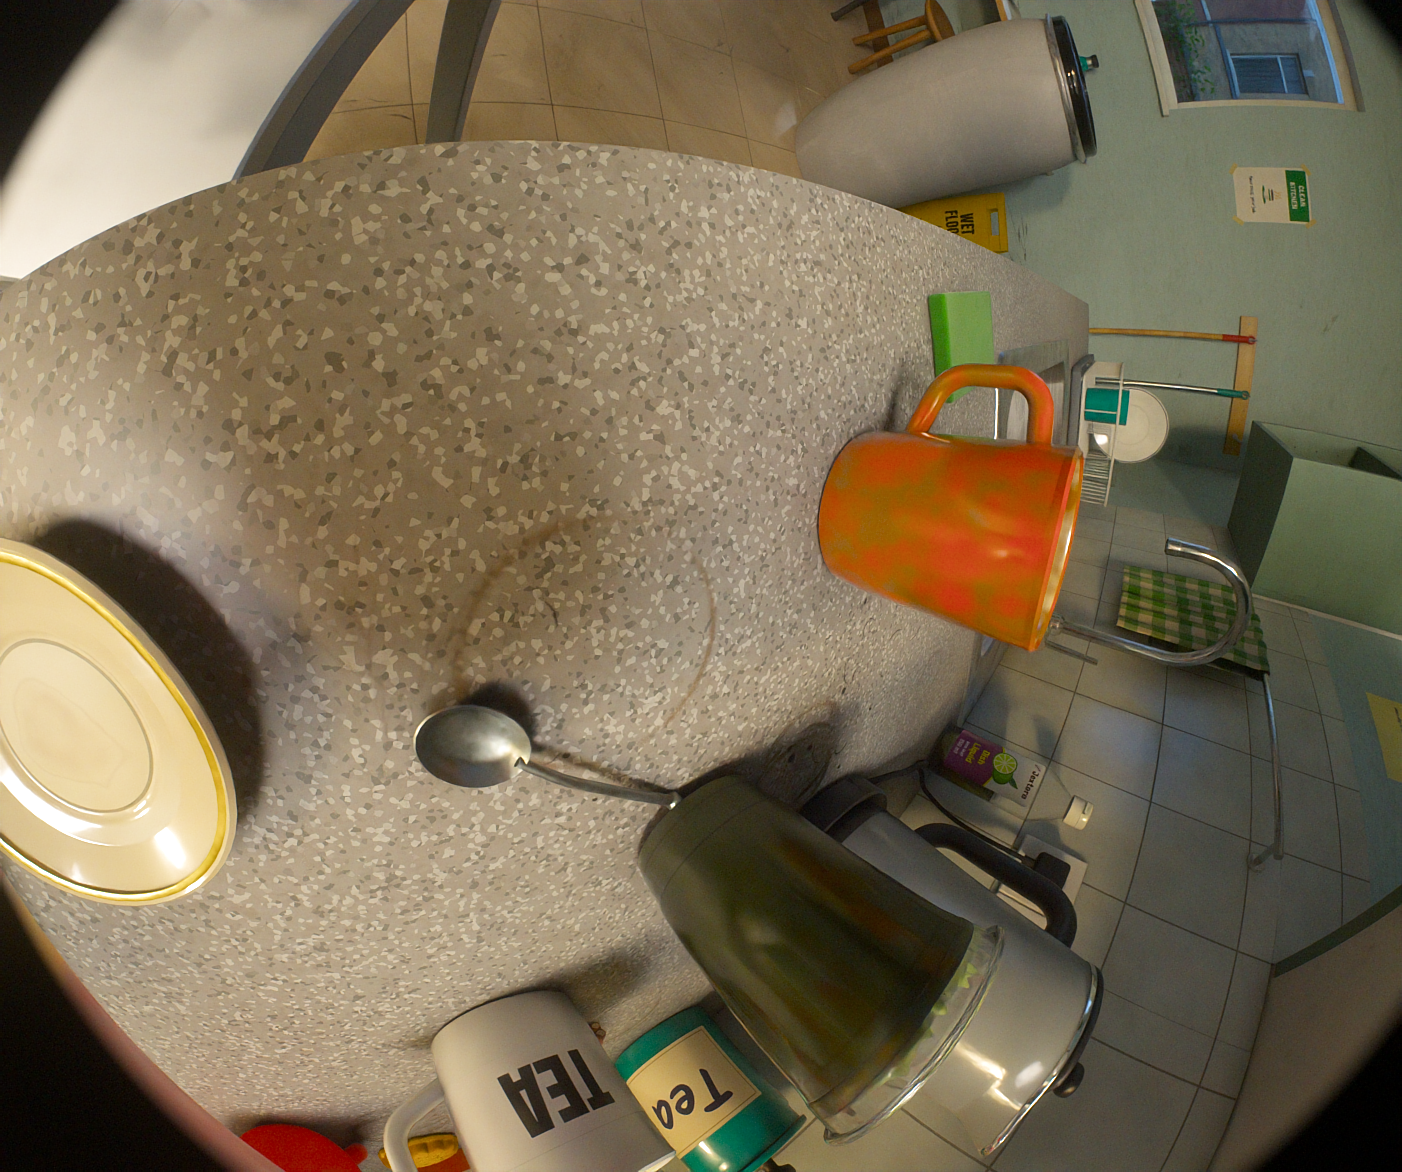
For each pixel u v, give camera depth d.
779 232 0.130
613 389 0.106
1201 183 0.747
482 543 0.091
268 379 0.052
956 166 0.907
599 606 0.117
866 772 0.304
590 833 0.131
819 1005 0.079
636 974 0.170
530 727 0.109
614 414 0.108
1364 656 0.303
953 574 0.133
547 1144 0.054
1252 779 0.287
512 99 0.610
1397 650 0.257
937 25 0.911
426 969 0.088
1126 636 0.593
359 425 0.067
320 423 0.062
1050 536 0.107
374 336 0.065
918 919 0.100
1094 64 0.737
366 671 0.076
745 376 0.135
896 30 1.060
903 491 0.146
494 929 0.107
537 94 0.638
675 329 0.114
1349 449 0.436
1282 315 0.726
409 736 0.084
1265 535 0.518
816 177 1.184
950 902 0.177
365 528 0.072
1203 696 0.427
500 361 0.085
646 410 0.114
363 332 0.063
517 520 0.096
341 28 0.052
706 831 0.137
